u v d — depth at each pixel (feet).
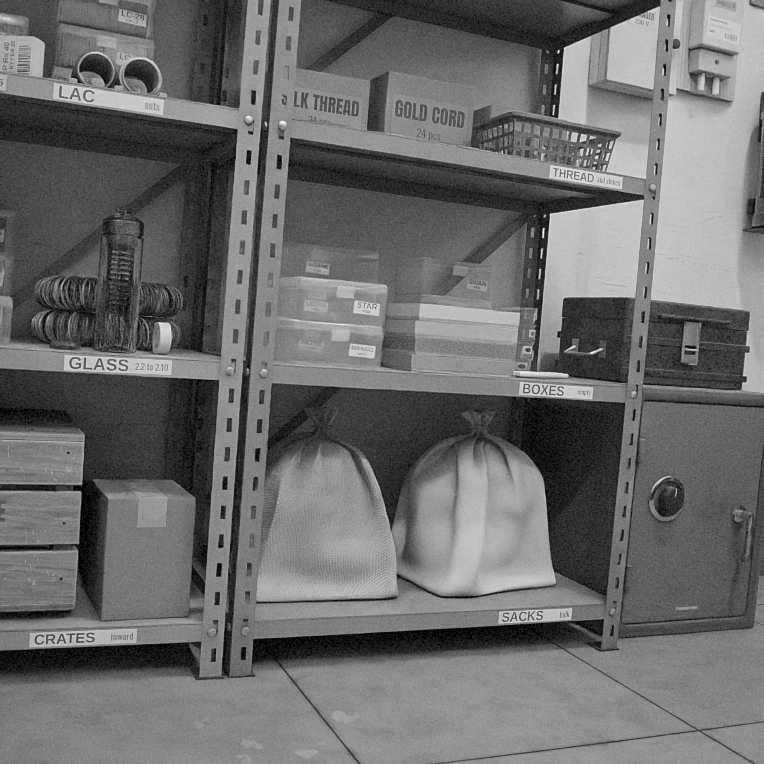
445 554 6.218
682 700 5.479
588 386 6.087
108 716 4.641
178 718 4.692
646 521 6.594
